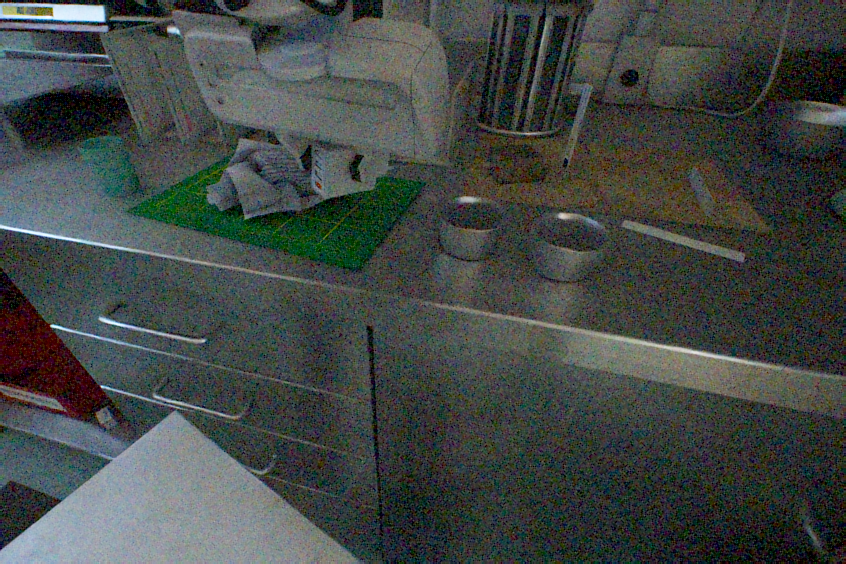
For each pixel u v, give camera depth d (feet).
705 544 1.545
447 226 1.088
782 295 1.015
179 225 1.291
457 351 1.216
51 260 1.345
